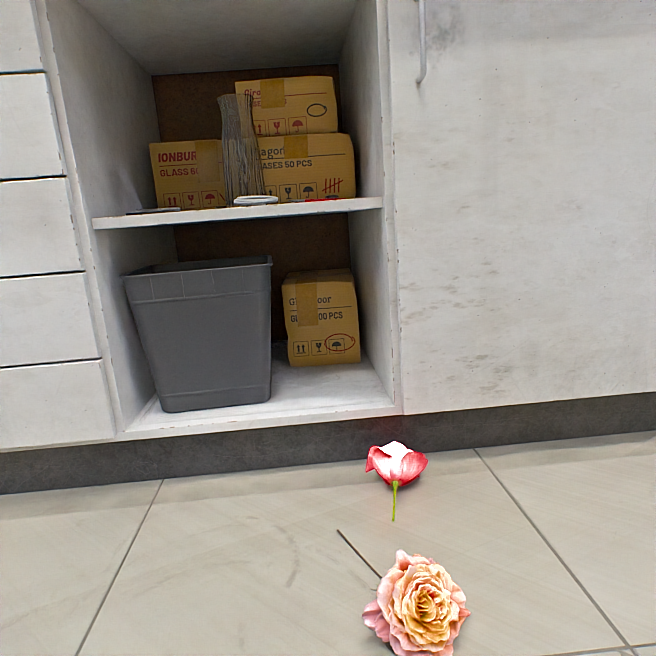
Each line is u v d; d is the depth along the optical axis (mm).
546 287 828
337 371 1101
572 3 729
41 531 787
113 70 965
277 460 926
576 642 519
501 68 744
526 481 822
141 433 863
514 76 748
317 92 973
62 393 819
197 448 910
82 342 801
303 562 671
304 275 1246
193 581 651
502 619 555
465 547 676
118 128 965
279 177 997
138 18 905
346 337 1135
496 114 759
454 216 791
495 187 784
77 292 782
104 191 863
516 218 798
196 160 1084
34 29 694
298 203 810
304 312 1119
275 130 991
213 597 620
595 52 747
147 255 1080
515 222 800
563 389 874
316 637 550
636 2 734
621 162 788
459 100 751
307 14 946
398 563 552
